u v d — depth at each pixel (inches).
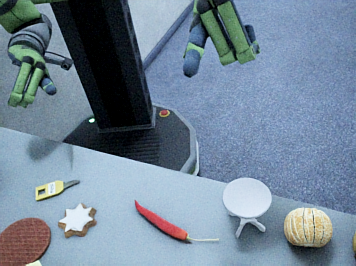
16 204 23.09
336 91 77.54
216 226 20.01
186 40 101.14
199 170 62.12
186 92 84.44
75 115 71.45
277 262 18.11
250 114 76.13
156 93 85.75
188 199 21.54
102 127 62.40
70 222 21.05
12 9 26.22
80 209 21.62
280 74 84.39
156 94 85.48
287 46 92.18
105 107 59.10
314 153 66.37
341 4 103.50
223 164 67.48
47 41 27.86
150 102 62.55
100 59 52.52
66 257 19.92
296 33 95.93
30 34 26.15
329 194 59.82
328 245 18.37
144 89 57.62
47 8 59.28
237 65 89.30
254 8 108.94
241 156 68.27
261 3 110.60
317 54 87.98
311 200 59.48
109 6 46.77
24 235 21.09
